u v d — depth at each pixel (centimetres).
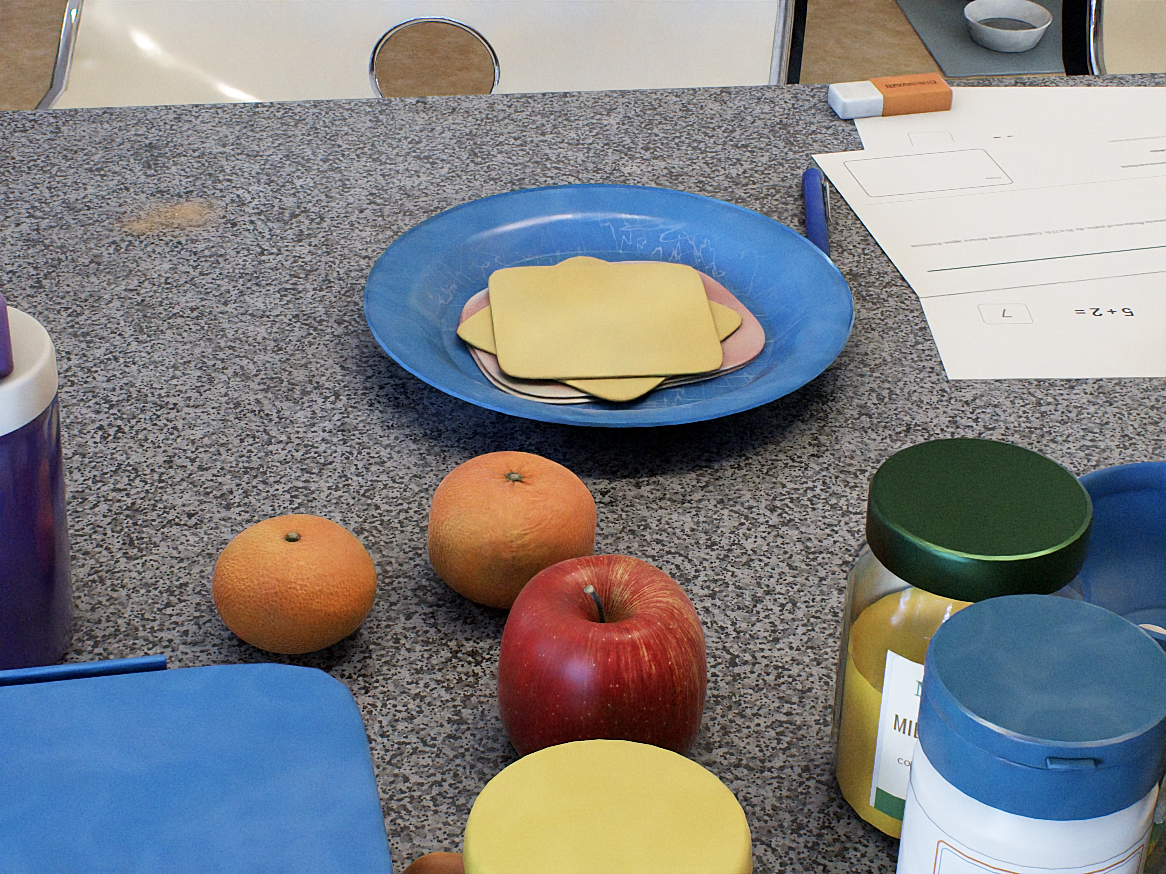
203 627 85.7
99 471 94.0
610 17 162.1
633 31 161.8
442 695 82.8
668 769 69.9
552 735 76.8
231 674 73.0
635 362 99.6
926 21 364.4
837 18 365.5
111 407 98.0
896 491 73.2
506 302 103.6
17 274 107.2
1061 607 62.8
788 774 79.7
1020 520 72.0
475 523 84.5
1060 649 61.2
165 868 65.7
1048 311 106.5
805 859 76.2
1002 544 70.9
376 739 80.7
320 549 82.8
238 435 96.4
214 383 99.8
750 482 94.4
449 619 86.4
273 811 67.8
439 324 103.1
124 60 162.6
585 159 118.4
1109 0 164.3
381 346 102.6
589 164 118.0
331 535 83.6
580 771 69.7
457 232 107.5
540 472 86.6
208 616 86.3
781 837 77.1
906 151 119.8
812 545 90.9
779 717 82.2
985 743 58.8
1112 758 58.4
